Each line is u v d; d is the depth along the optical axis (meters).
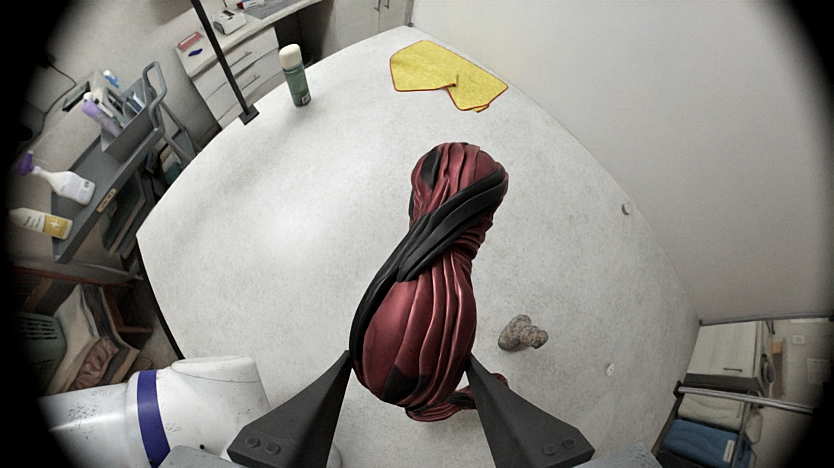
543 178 0.667
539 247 0.602
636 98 0.471
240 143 0.567
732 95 0.226
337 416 0.088
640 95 0.454
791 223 0.206
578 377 0.514
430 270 0.128
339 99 0.651
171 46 0.631
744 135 0.245
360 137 0.620
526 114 0.737
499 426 0.071
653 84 0.397
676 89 0.347
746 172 0.280
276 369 0.428
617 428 0.468
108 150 0.348
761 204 0.269
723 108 0.262
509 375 0.500
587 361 0.530
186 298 0.420
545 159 0.690
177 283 0.423
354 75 0.689
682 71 0.302
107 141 0.365
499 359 0.509
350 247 0.536
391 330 0.110
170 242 0.447
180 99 0.935
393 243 0.553
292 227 0.528
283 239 0.517
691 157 0.422
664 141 0.477
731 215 0.371
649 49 0.336
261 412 0.237
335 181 0.575
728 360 0.821
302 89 0.568
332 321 0.485
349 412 0.428
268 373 0.421
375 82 0.688
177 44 0.656
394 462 0.399
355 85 0.675
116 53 0.392
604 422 0.475
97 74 0.352
